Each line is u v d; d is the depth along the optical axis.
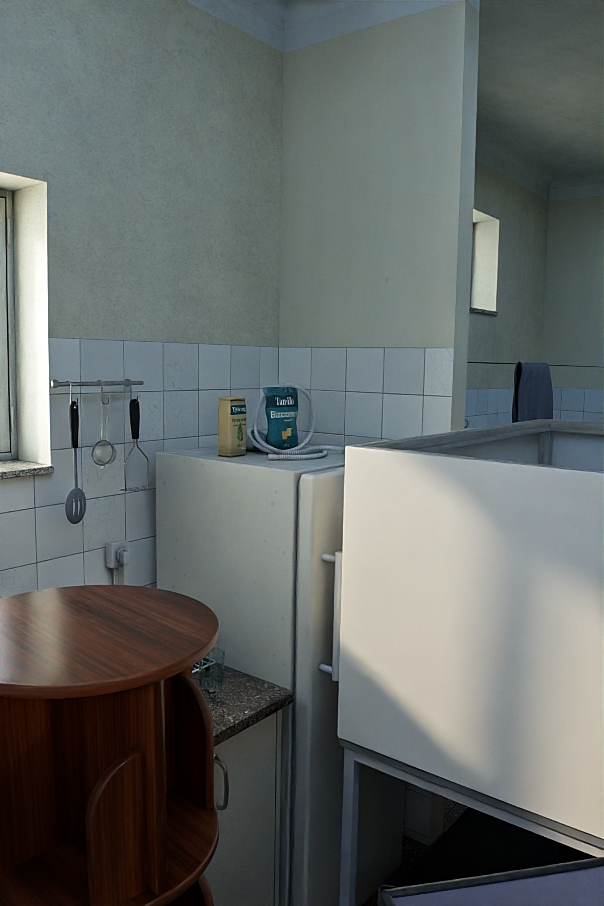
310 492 1.810
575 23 2.475
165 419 2.235
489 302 4.154
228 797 1.749
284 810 1.958
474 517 1.525
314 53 2.428
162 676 0.904
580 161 4.185
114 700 0.972
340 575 1.823
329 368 2.502
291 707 1.916
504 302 4.228
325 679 1.918
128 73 2.002
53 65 1.816
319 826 1.961
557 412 4.761
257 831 1.854
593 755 1.405
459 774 1.596
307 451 2.163
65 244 1.899
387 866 2.310
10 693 0.843
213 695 1.825
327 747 1.956
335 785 2.008
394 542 1.652
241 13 2.327
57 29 1.814
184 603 1.148
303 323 2.554
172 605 1.137
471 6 2.119
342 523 1.915
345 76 2.361
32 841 1.001
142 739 0.930
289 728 1.922
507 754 1.520
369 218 2.353
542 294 4.715
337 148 2.405
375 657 1.711
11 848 0.978
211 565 2.051
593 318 4.567
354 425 2.458
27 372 1.958
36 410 1.946
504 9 2.398
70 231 1.907
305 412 2.582
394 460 1.635
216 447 2.310
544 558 1.437
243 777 1.789
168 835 1.066
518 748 1.503
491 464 1.491
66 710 1.024
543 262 4.683
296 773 1.919
